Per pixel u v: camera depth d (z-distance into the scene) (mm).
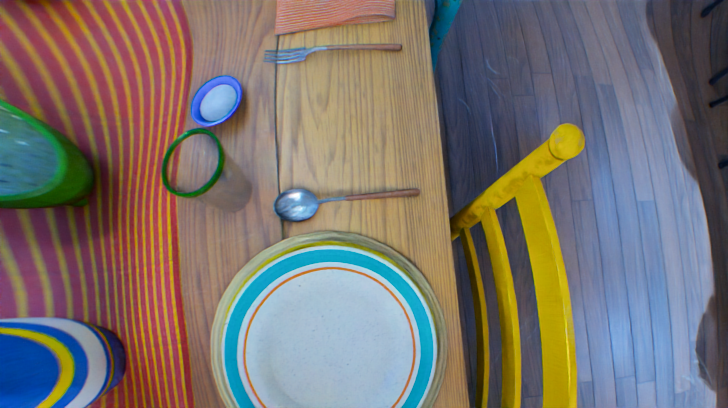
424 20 512
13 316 433
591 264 1311
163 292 454
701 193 1381
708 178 1390
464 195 1276
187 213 465
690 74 1418
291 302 460
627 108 1361
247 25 484
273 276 449
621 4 1399
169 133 463
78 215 445
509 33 1326
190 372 453
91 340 373
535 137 1313
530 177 422
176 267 458
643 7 1411
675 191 1364
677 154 1376
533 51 1332
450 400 489
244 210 473
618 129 1351
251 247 472
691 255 1358
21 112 392
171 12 471
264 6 488
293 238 472
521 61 1324
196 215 466
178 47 469
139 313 448
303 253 453
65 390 352
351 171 490
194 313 460
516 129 1308
